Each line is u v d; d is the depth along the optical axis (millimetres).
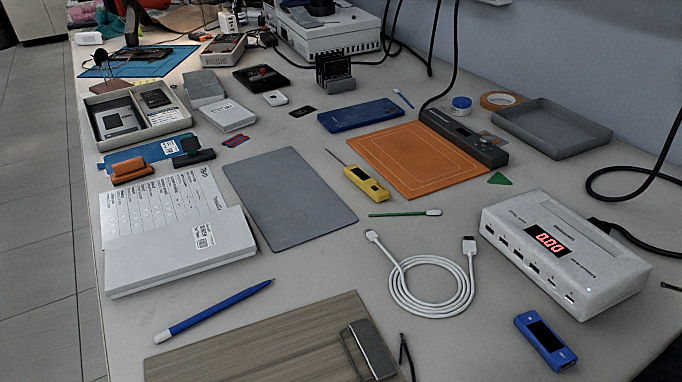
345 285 518
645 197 624
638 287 476
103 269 556
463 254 550
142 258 544
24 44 4093
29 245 1803
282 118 876
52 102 3002
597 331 451
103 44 1344
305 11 1154
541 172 686
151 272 524
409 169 700
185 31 1392
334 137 805
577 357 417
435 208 626
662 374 400
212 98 930
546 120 818
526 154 730
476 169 692
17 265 1709
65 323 1472
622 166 678
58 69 3546
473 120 834
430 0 1078
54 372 1323
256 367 433
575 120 798
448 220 604
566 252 487
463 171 689
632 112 726
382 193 637
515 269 526
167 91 1003
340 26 1088
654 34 658
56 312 1511
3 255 1760
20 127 2711
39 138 2576
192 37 1324
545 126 799
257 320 483
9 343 1414
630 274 456
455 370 424
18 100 3063
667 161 700
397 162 718
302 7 1171
